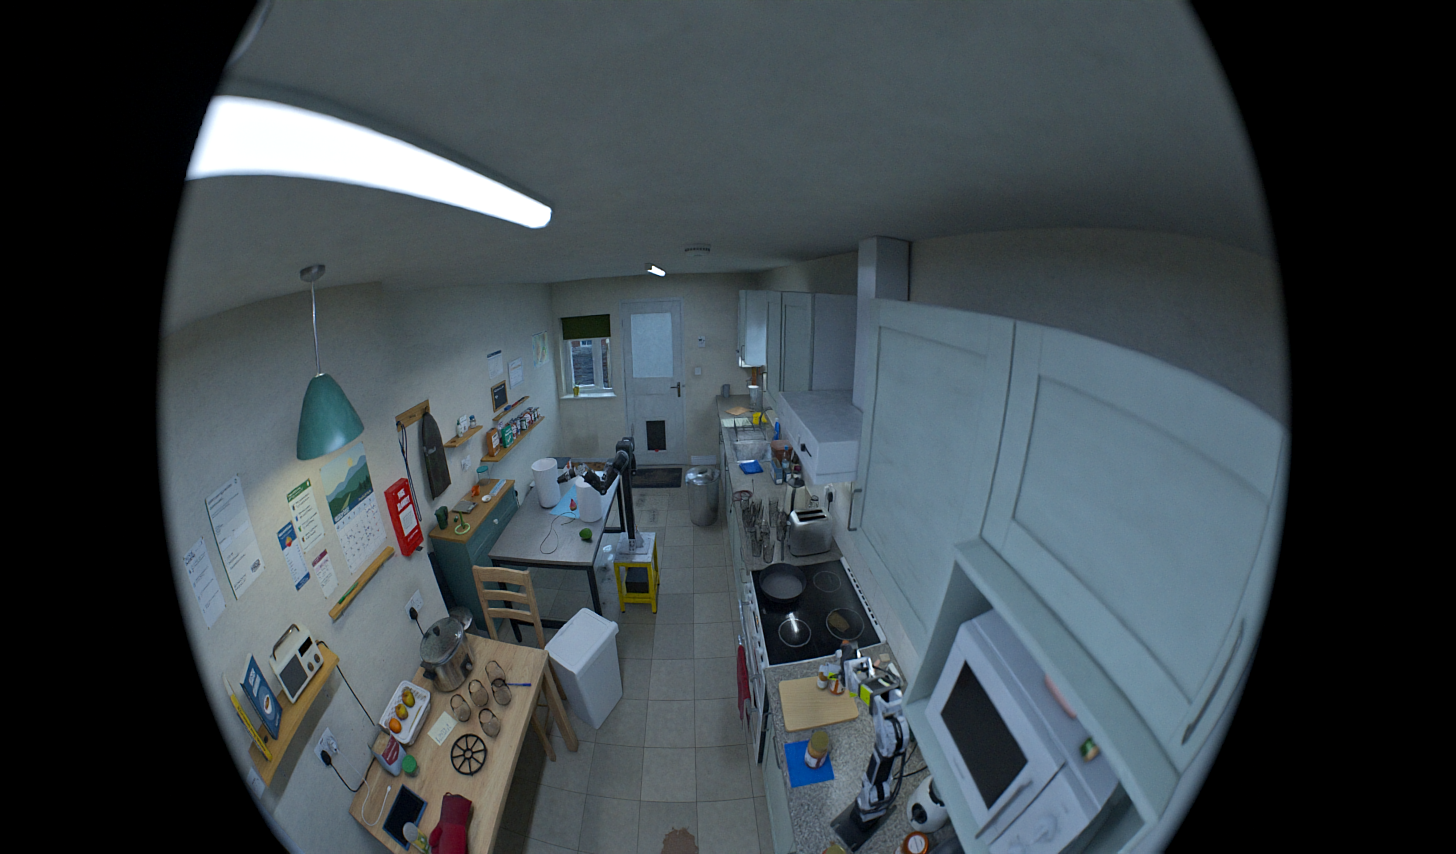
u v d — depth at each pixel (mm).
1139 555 203
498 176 471
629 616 2738
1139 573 197
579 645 1774
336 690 566
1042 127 235
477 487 2609
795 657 1385
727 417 4302
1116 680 185
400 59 137
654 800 1426
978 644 475
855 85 296
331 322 813
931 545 734
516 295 3609
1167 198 155
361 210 364
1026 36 131
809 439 1229
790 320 2055
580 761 1571
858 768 896
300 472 628
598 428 5169
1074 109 172
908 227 988
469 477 2659
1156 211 205
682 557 3479
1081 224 450
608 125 396
